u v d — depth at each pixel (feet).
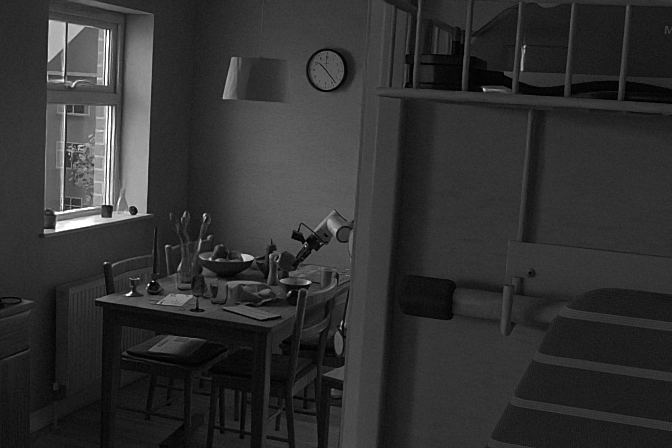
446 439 2.473
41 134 13.235
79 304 14.046
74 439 13.529
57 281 13.992
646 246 2.239
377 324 2.443
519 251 2.340
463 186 2.382
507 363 2.392
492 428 2.425
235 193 17.483
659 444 1.898
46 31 13.082
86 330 14.305
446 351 2.446
